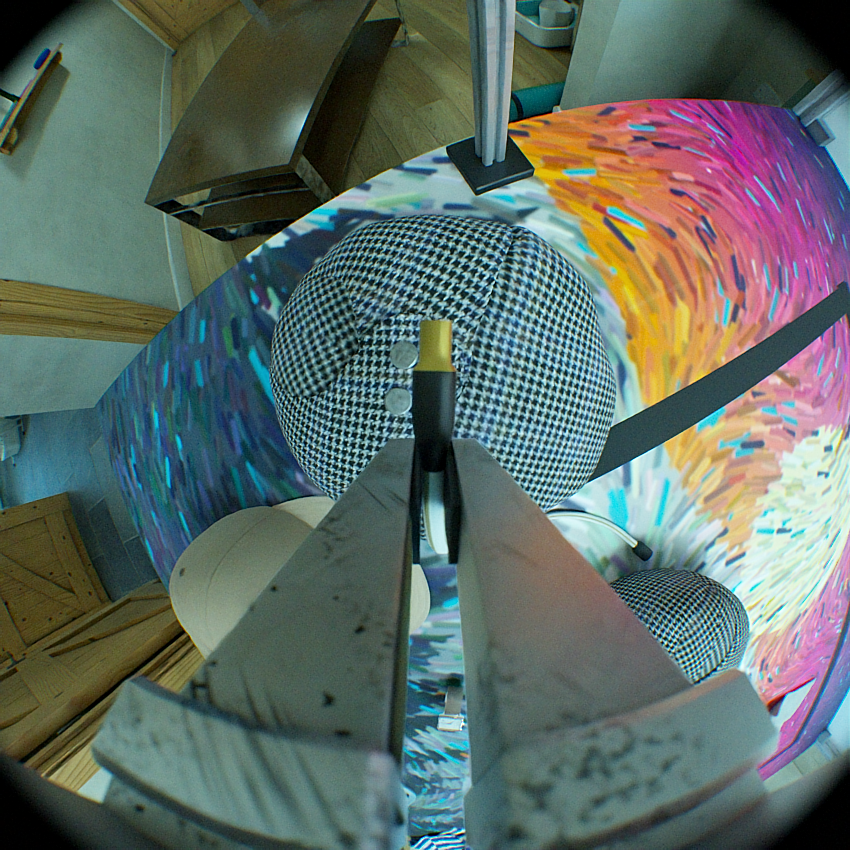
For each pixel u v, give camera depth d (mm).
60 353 744
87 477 1416
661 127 203
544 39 730
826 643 201
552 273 177
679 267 225
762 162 176
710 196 206
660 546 253
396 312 168
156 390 321
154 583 1273
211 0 749
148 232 936
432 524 96
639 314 238
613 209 230
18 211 318
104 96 543
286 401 192
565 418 204
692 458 241
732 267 213
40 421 1530
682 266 225
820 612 208
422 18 841
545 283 177
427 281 166
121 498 1353
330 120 829
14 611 730
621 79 514
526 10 691
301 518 298
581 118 220
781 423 218
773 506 226
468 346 172
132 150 820
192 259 1134
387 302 168
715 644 157
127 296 798
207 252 1119
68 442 1438
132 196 843
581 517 257
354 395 171
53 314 516
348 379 169
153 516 343
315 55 541
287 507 299
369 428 174
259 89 576
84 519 1482
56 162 414
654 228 225
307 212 876
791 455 217
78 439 1403
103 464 1361
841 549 198
